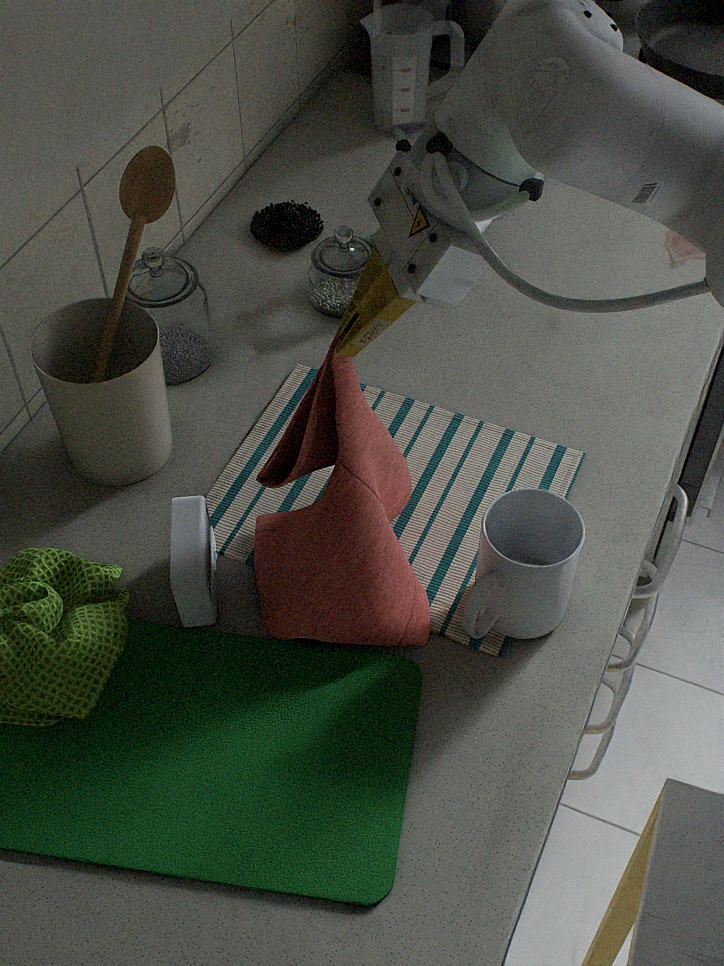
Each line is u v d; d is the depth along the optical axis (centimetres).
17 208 45.4
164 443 104.8
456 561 98.8
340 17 149.6
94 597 93.6
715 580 208.1
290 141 141.7
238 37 125.9
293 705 89.6
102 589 94.5
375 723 88.5
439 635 94.4
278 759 86.6
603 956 129.8
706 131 63.1
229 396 112.6
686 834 97.3
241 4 57.1
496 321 119.8
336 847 82.1
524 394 112.8
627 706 191.1
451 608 95.6
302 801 84.3
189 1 52.5
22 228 100.3
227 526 101.3
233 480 104.8
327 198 134.0
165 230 124.1
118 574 97.1
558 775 86.2
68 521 102.2
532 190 70.3
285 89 140.9
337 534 89.0
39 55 43.7
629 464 106.7
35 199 46.3
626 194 63.9
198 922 79.0
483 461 106.4
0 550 100.1
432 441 108.0
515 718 89.4
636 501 103.8
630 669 137.2
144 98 51.5
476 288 123.3
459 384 113.7
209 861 81.4
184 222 127.5
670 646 198.8
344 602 90.3
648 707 191.0
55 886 80.7
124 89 49.8
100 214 111.2
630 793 181.0
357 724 88.5
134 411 98.1
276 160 139.0
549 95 59.1
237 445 108.3
